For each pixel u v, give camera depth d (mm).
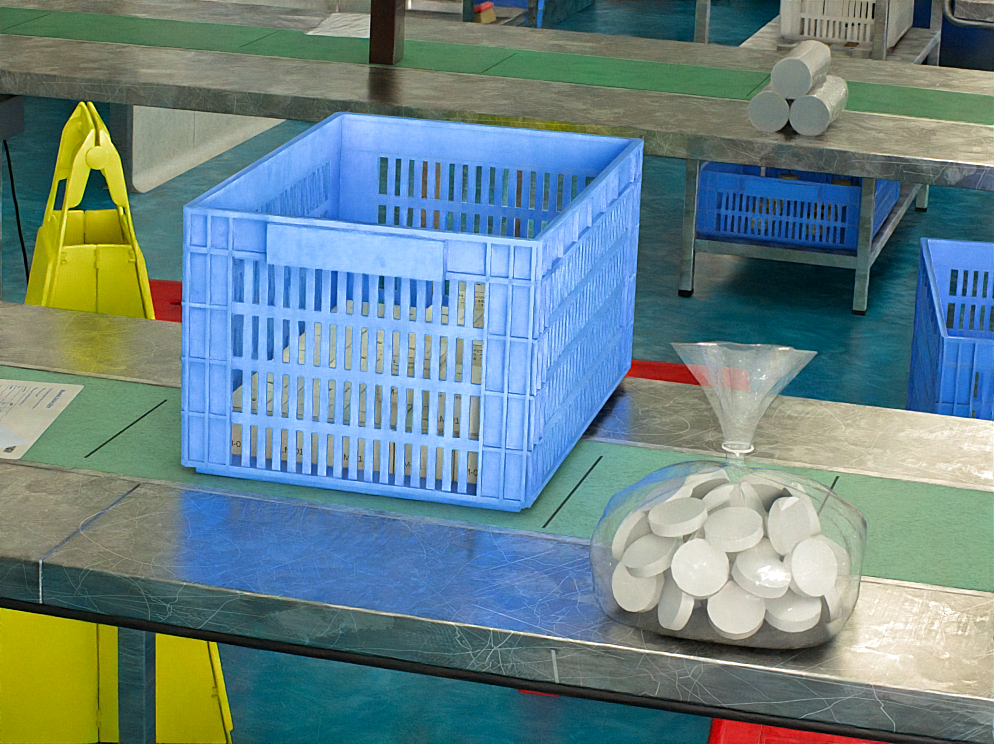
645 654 2373
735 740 2869
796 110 4616
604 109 4764
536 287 2626
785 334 6309
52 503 2668
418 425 2694
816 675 2335
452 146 3148
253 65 5039
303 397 2819
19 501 2669
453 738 4048
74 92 4883
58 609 2540
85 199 7326
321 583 2493
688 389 3140
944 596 2527
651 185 7790
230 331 2711
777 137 4595
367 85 4888
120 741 3404
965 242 4403
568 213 2727
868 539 2671
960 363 3837
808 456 2918
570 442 2872
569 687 2416
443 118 4704
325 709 4129
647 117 4711
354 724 4080
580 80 5017
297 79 4918
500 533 2644
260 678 4233
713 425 3011
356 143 3175
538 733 4079
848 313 6517
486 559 2573
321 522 2652
